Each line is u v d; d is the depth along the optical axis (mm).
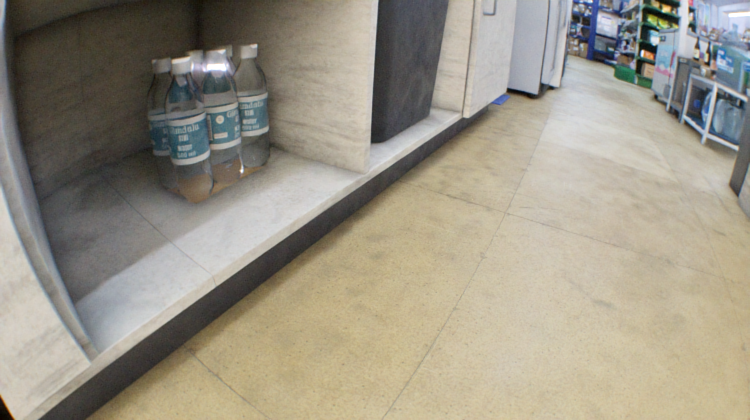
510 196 814
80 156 491
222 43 649
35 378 113
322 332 434
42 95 367
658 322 433
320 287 512
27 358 111
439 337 440
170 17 597
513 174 928
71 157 469
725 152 1586
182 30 640
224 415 293
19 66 289
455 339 437
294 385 352
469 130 1240
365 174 599
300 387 351
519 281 547
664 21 3719
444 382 373
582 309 481
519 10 1715
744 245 615
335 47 527
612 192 872
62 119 429
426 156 980
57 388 137
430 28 754
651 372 345
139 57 564
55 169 435
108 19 457
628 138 1418
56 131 421
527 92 1921
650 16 3814
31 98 343
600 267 576
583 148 1192
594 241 654
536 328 452
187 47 670
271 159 627
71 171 475
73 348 167
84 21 405
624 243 647
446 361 403
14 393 71
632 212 773
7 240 111
